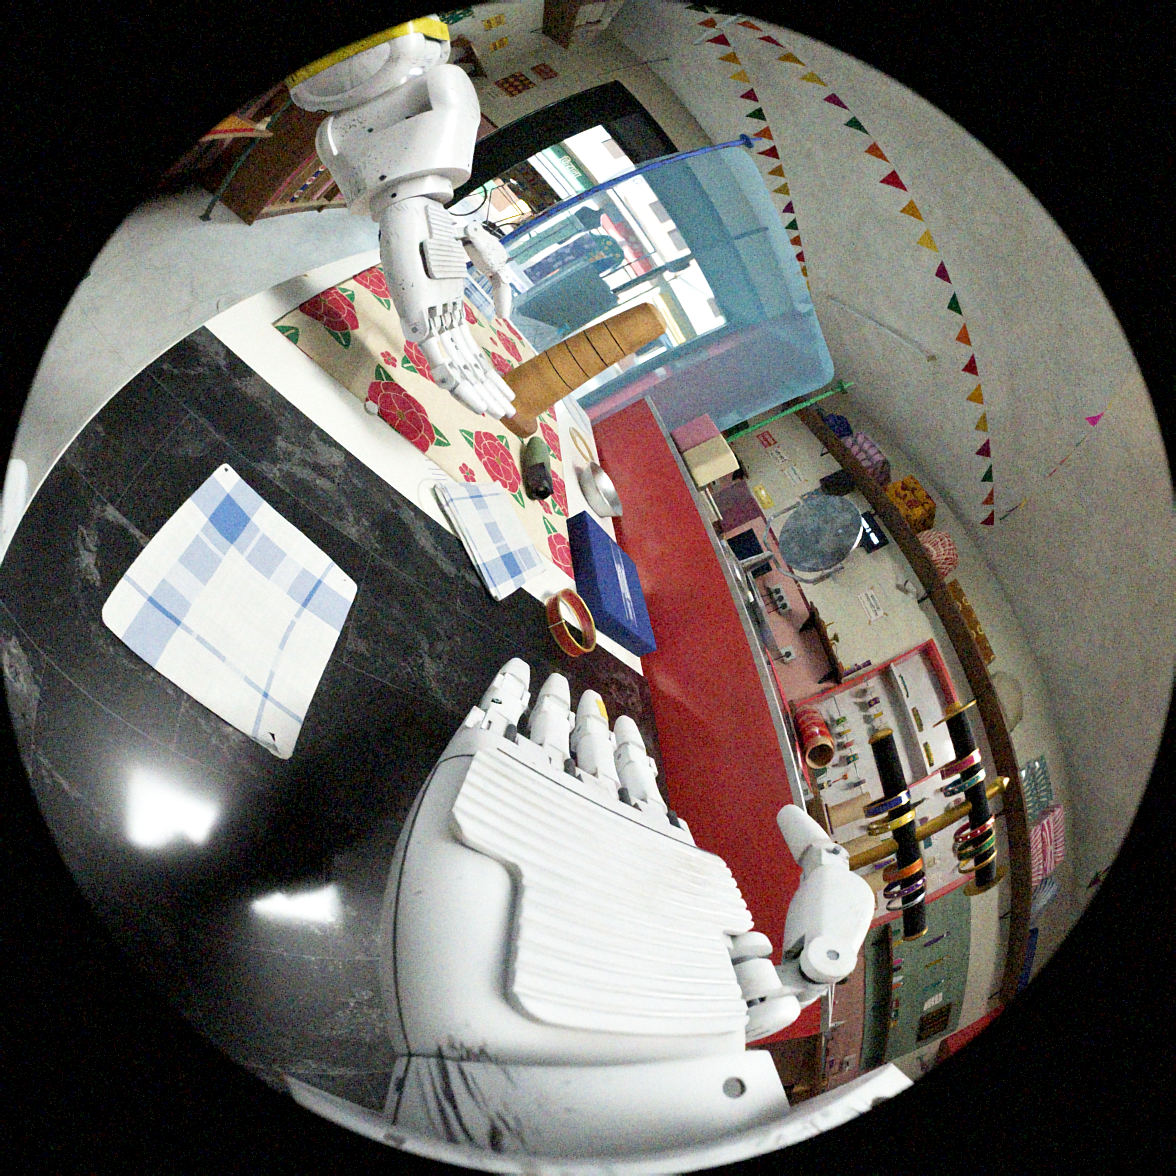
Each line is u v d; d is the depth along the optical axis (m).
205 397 0.116
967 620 1.639
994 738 1.302
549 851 0.057
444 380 0.205
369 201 0.128
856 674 2.187
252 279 0.776
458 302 0.216
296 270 1.016
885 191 0.765
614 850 0.067
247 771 0.098
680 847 0.080
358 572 0.192
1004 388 0.964
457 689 0.225
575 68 0.923
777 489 3.219
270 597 0.133
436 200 0.150
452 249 0.182
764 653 0.928
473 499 0.313
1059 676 1.020
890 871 0.310
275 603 0.134
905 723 1.823
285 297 0.179
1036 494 1.032
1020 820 0.845
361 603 0.187
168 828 0.054
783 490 3.179
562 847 0.061
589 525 0.478
